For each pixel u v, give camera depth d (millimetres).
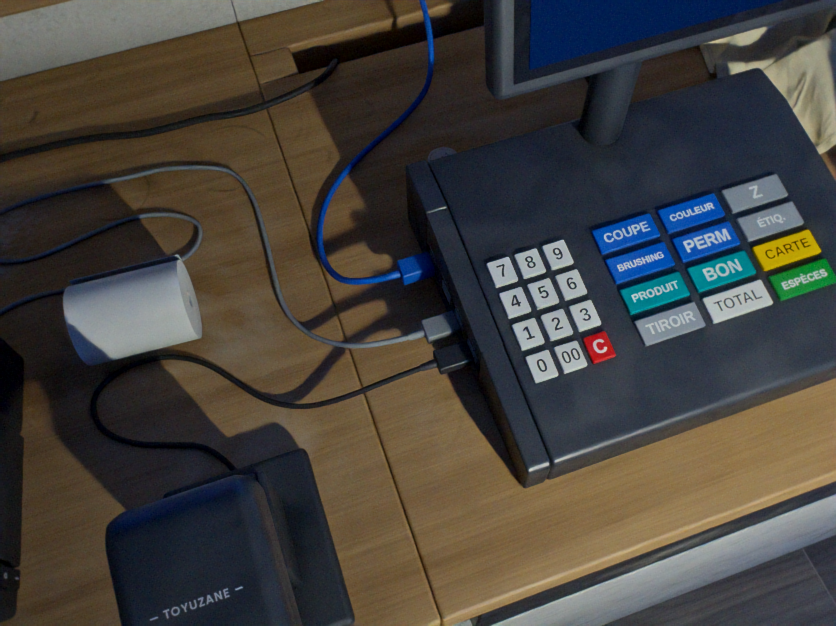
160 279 526
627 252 531
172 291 523
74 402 548
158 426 536
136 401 546
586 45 418
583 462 497
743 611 1299
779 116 574
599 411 490
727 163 558
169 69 717
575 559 482
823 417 525
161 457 525
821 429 520
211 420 537
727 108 577
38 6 502
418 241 600
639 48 432
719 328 513
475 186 546
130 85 708
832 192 552
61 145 667
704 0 422
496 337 506
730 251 533
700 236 533
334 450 523
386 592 476
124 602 302
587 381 497
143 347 535
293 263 602
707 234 534
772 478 504
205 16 729
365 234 614
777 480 504
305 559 472
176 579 305
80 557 492
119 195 642
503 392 493
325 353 561
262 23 745
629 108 580
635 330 511
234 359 561
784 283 522
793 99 650
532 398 492
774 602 1305
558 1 393
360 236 613
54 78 715
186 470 520
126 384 554
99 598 479
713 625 1289
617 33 419
